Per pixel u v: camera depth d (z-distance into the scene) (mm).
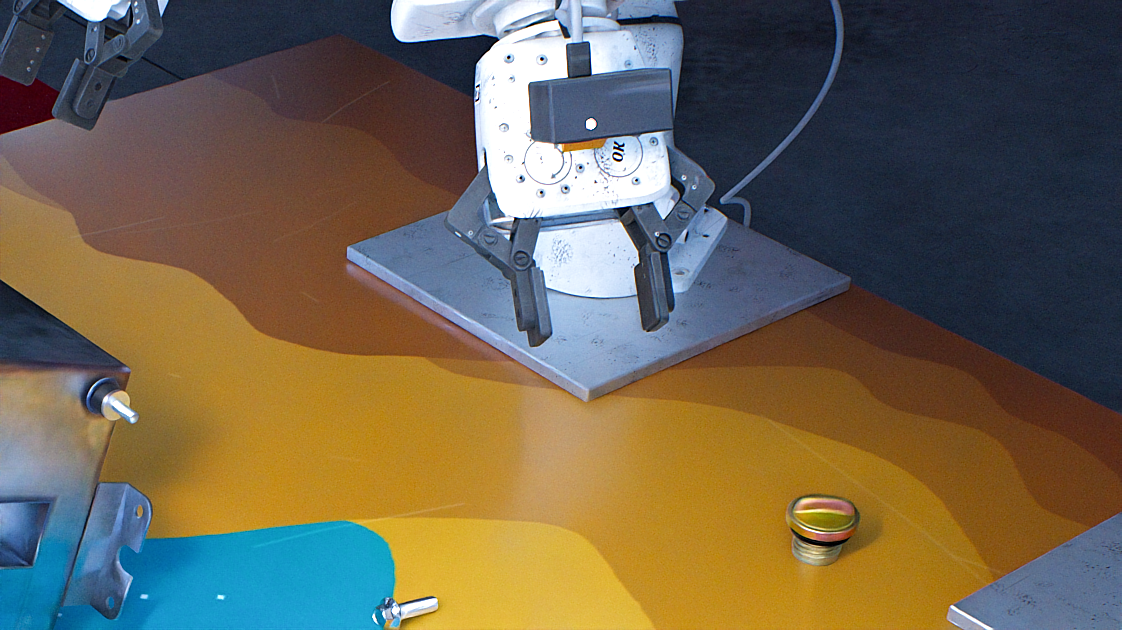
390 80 2248
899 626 1461
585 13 1141
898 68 4204
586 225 1172
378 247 1907
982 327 3358
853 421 1678
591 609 1483
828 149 3905
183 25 4462
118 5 1297
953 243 3592
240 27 4447
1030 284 3470
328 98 2213
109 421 1359
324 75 2262
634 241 1161
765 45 4313
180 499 1606
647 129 1066
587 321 1789
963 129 3965
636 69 1091
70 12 4535
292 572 1526
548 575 1517
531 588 1505
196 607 1494
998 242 3592
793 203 3727
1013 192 3746
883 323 1804
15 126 4056
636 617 1475
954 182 3783
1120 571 1485
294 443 1667
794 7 4479
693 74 4199
